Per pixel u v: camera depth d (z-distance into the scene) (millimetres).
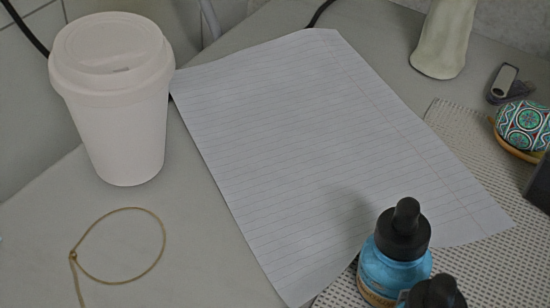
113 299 429
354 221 486
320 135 557
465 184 520
